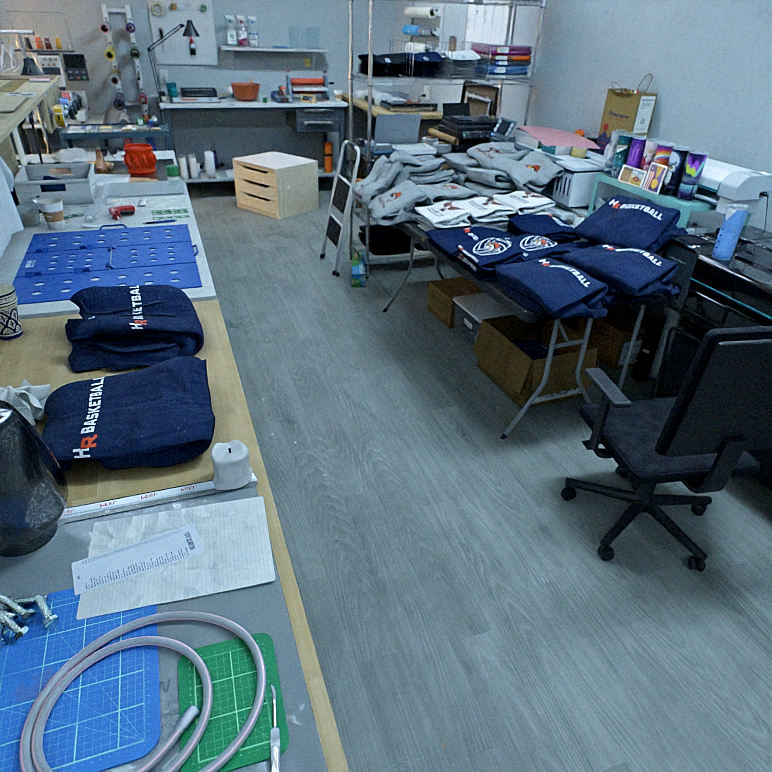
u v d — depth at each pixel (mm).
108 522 1060
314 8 6192
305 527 2288
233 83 5872
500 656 1855
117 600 919
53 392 1315
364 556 2177
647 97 3229
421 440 2781
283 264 4635
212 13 5902
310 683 821
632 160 2858
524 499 2464
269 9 6064
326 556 2171
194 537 1036
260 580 961
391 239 4403
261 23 6103
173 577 962
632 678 1809
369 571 2119
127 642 847
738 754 1631
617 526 2204
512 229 3025
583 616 1991
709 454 2032
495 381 3228
